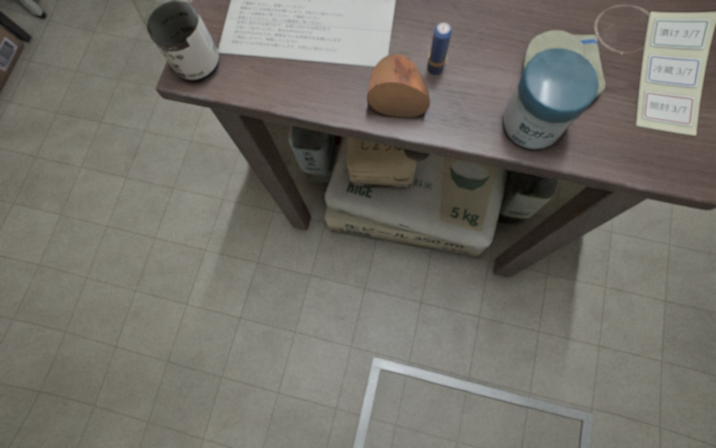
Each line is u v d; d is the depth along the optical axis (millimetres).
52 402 1119
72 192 1271
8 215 1262
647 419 1040
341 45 531
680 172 469
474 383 1079
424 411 1069
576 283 1131
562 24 525
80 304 1182
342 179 1021
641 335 1089
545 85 407
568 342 1094
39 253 1227
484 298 1133
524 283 1138
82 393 1121
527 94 412
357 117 506
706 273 1121
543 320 1111
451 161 1019
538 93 405
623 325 1097
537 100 404
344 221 1074
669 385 1057
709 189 463
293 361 1116
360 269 1169
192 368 1124
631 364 1073
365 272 1166
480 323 1117
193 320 1156
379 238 1170
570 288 1128
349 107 510
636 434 1032
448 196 997
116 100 1345
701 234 1147
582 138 485
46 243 1234
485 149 488
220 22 551
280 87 521
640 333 1090
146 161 1284
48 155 1307
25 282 1206
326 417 1077
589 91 403
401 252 1175
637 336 1089
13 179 1291
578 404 1055
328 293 1156
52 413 1112
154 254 1209
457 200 993
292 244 1196
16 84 1376
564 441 1036
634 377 1064
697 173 468
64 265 1214
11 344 1164
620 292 1119
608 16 525
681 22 513
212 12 555
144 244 1218
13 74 1386
